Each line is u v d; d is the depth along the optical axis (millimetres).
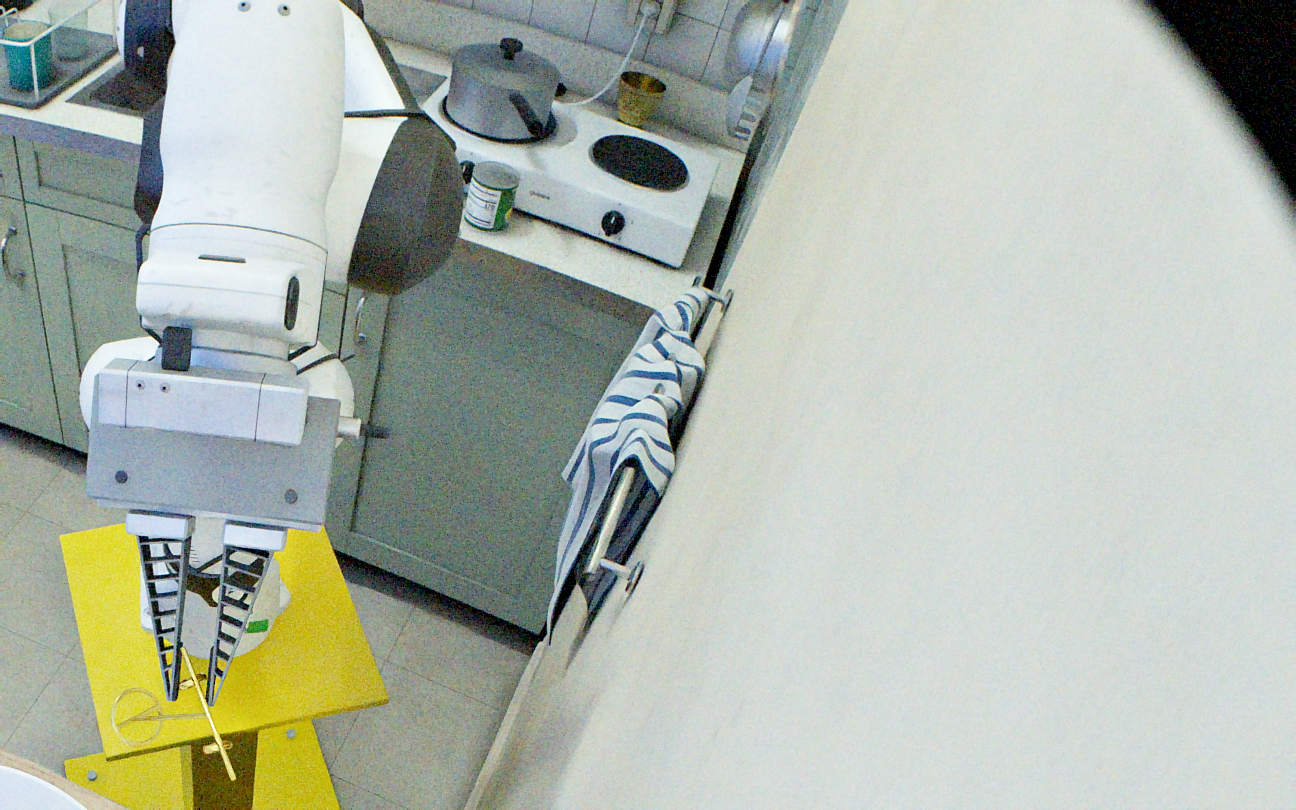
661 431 855
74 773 1903
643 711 494
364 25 561
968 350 211
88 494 468
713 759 317
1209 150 112
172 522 483
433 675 2044
